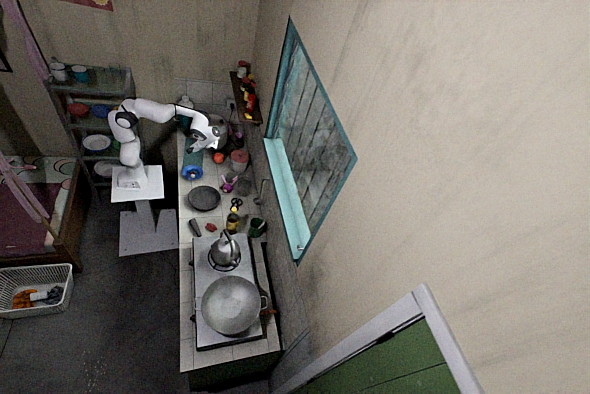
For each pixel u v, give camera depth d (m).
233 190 2.356
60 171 2.552
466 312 0.610
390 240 0.826
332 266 1.174
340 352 1.111
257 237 2.148
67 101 2.347
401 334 0.805
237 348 1.685
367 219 0.928
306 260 1.438
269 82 1.937
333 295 1.176
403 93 0.756
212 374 1.852
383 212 0.850
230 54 2.325
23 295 2.301
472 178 0.584
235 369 1.910
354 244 1.008
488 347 0.571
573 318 0.448
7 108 2.304
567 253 0.449
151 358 2.245
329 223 1.183
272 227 1.994
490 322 0.564
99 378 2.115
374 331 0.897
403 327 0.795
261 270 2.001
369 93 0.894
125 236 2.745
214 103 2.620
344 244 1.074
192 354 1.619
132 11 1.982
